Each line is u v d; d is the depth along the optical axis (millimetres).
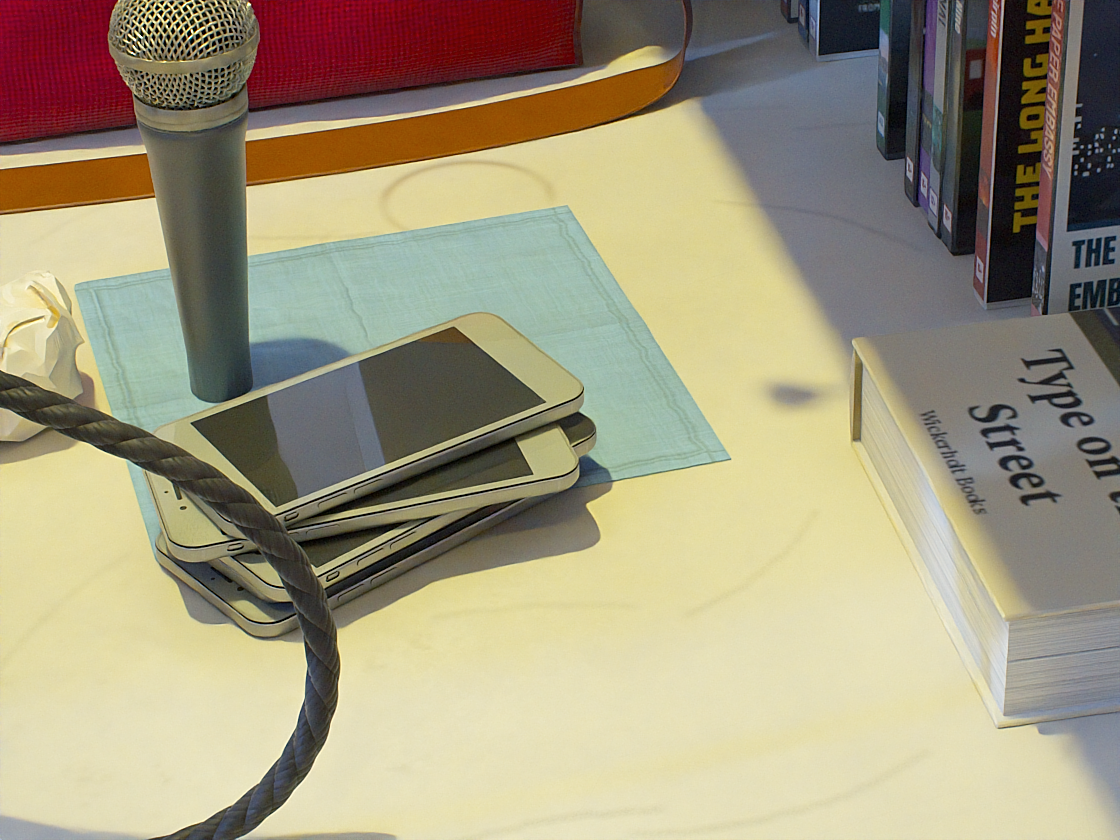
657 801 831
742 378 1034
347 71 1214
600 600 918
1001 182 1042
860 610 909
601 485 976
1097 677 856
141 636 908
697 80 1251
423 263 1113
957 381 947
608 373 1038
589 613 912
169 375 1045
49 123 1203
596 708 870
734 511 960
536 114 1222
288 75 1209
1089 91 962
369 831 823
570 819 825
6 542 956
